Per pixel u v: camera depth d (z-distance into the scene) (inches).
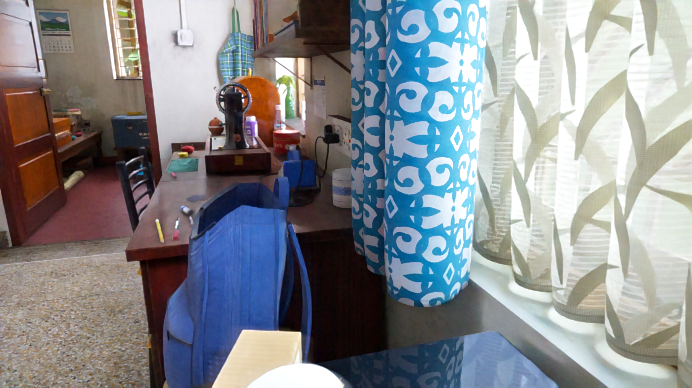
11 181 113.67
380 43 26.04
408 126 23.65
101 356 70.62
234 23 116.49
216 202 31.88
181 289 30.89
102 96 211.81
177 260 37.75
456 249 26.19
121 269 102.24
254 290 25.10
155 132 119.10
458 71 23.33
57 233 125.53
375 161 28.07
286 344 16.53
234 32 117.01
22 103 125.29
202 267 25.09
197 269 25.33
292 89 114.34
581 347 22.25
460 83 23.59
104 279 97.24
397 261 25.91
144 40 112.96
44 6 196.56
